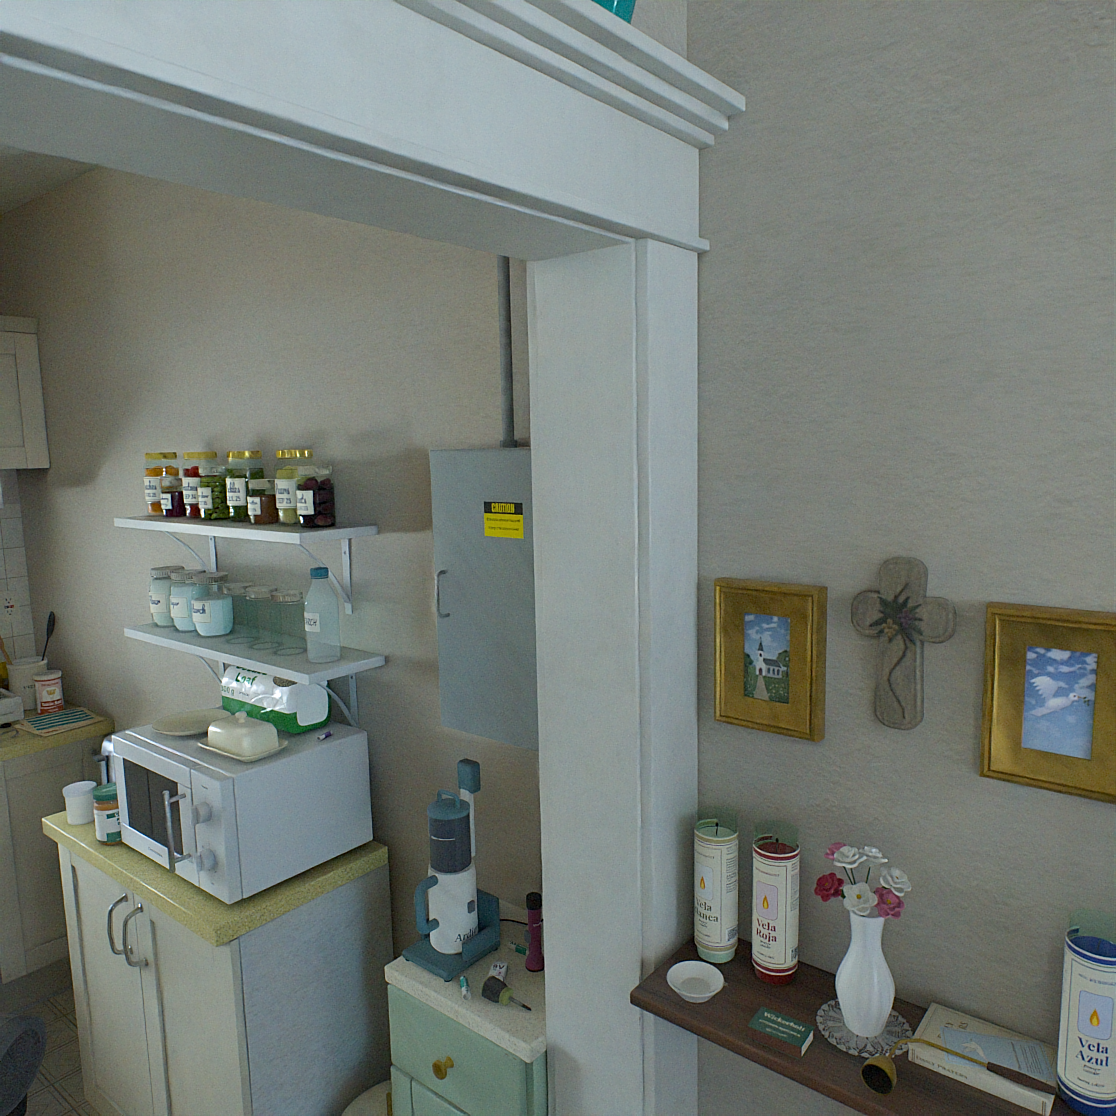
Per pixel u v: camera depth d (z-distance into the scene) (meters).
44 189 2.682
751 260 1.109
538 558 1.233
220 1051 1.765
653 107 1.011
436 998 1.441
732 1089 1.282
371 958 1.944
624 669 1.153
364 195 0.840
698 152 1.130
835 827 1.129
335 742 1.864
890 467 1.030
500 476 1.464
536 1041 1.327
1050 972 0.984
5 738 2.699
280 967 1.758
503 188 0.844
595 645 1.179
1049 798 0.963
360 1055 1.939
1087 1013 0.883
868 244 1.015
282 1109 1.786
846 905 0.955
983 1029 1.007
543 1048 1.339
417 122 0.766
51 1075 2.510
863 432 1.045
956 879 1.038
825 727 1.121
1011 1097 0.921
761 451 1.132
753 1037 1.025
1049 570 0.936
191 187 2.188
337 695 2.050
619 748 1.174
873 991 1.005
